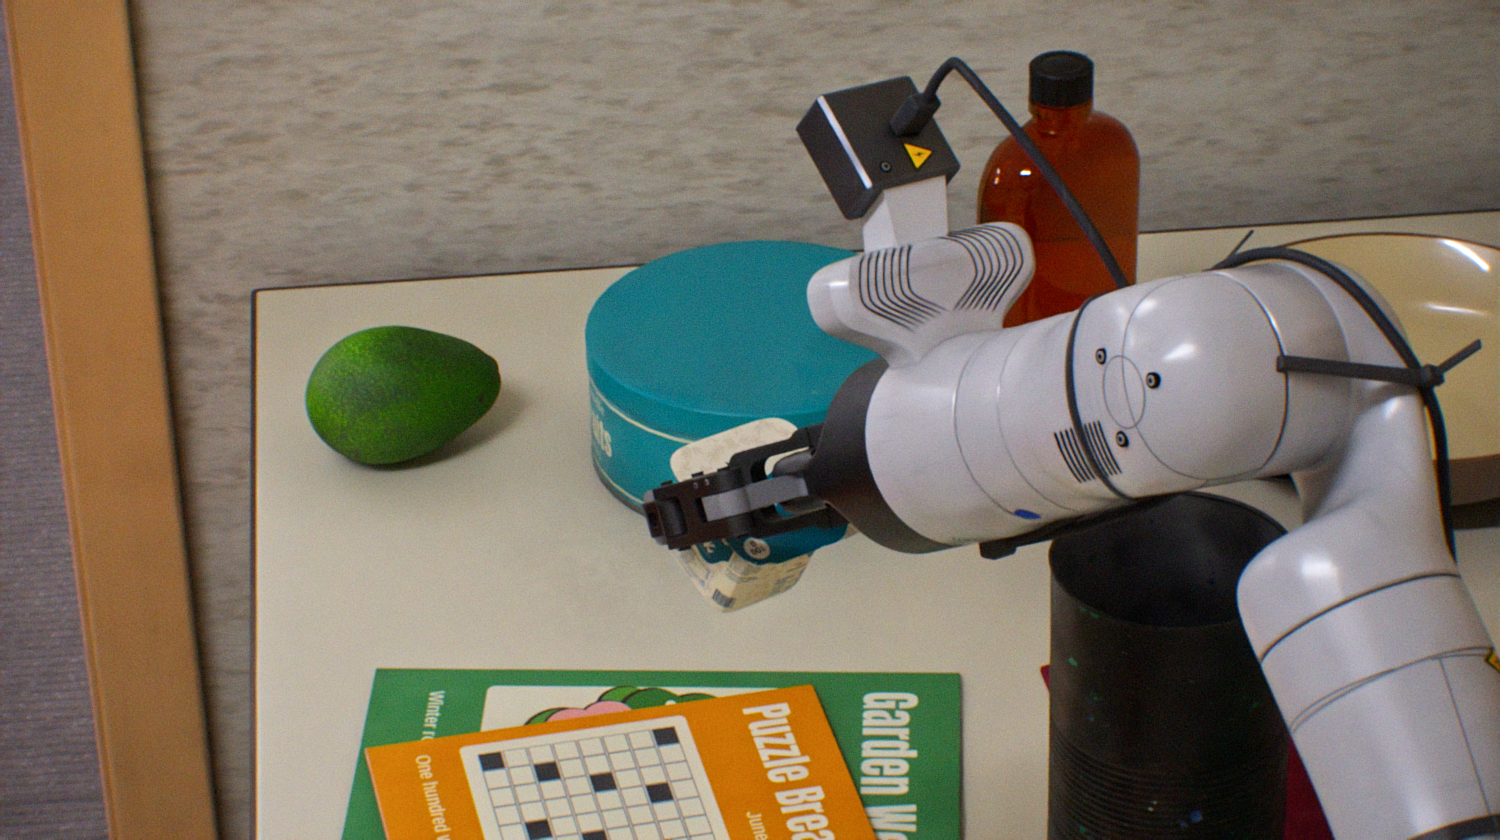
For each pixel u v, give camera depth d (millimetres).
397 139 2312
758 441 1635
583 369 2227
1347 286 1354
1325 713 1306
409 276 2359
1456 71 2355
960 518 1473
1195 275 1350
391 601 2043
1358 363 1339
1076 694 1706
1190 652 1669
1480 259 2198
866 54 2313
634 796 1891
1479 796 1284
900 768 1912
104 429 2374
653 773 1906
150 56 2270
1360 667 1300
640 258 2367
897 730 1938
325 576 2063
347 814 1890
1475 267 2199
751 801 1887
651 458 2080
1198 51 2332
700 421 2051
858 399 1505
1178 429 1328
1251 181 2380
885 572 2057
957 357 1466
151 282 2327
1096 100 2342
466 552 2079
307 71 2285
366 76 2290
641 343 2105
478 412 2144
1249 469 1346
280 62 2280
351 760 1932
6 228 3898
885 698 1959
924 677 1973
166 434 2379
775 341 2104
